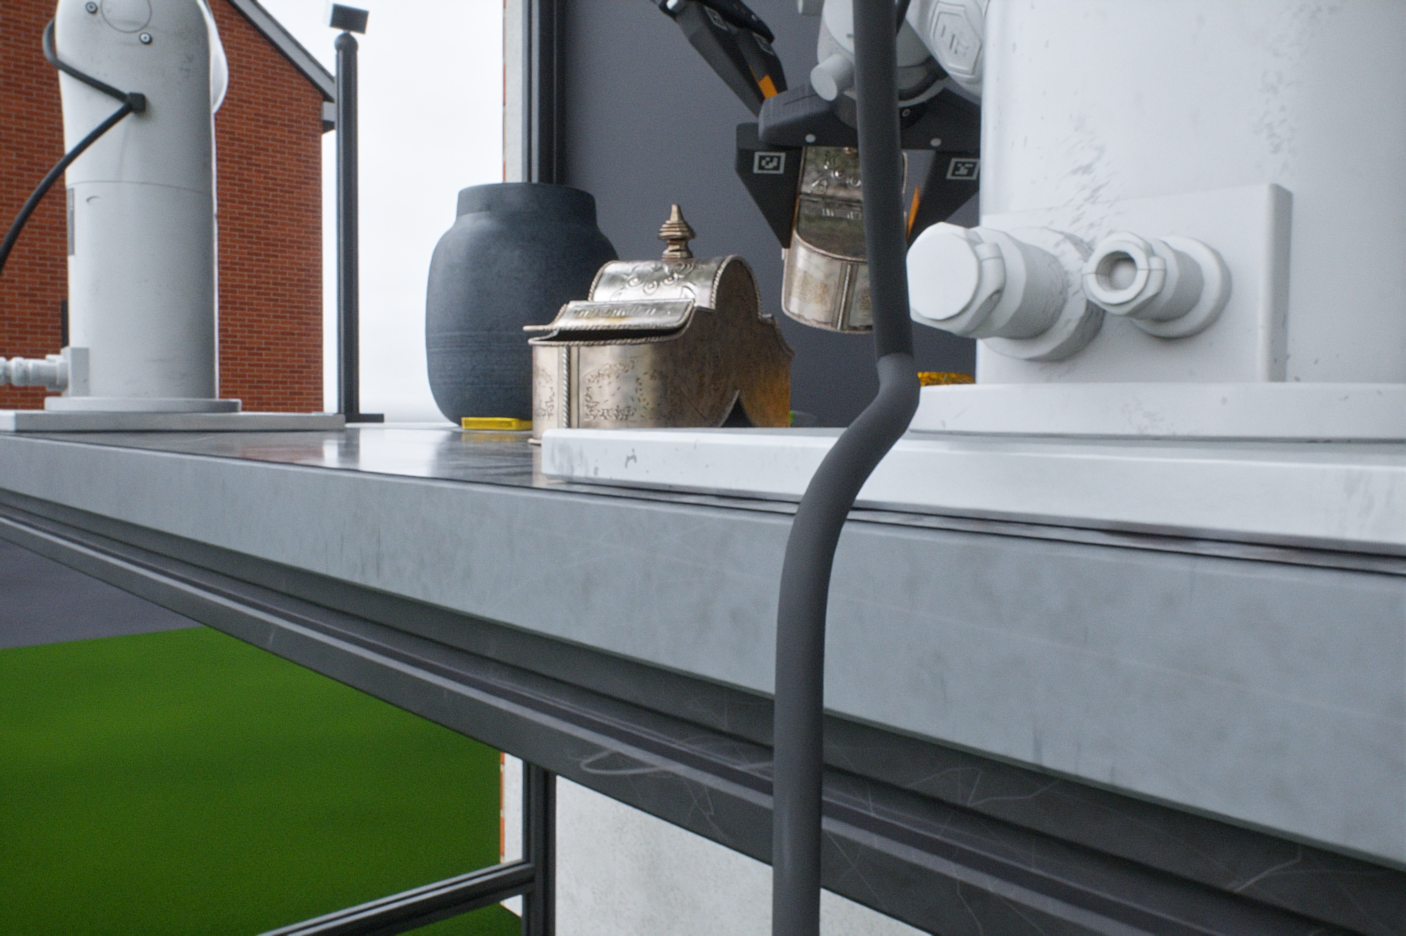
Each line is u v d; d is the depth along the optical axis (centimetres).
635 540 21.6
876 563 17.2
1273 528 14.0
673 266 60.1
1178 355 20.5
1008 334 20.4
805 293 74.3
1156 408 19.7
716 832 21.6
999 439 19.4
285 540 34.2
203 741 277.3
